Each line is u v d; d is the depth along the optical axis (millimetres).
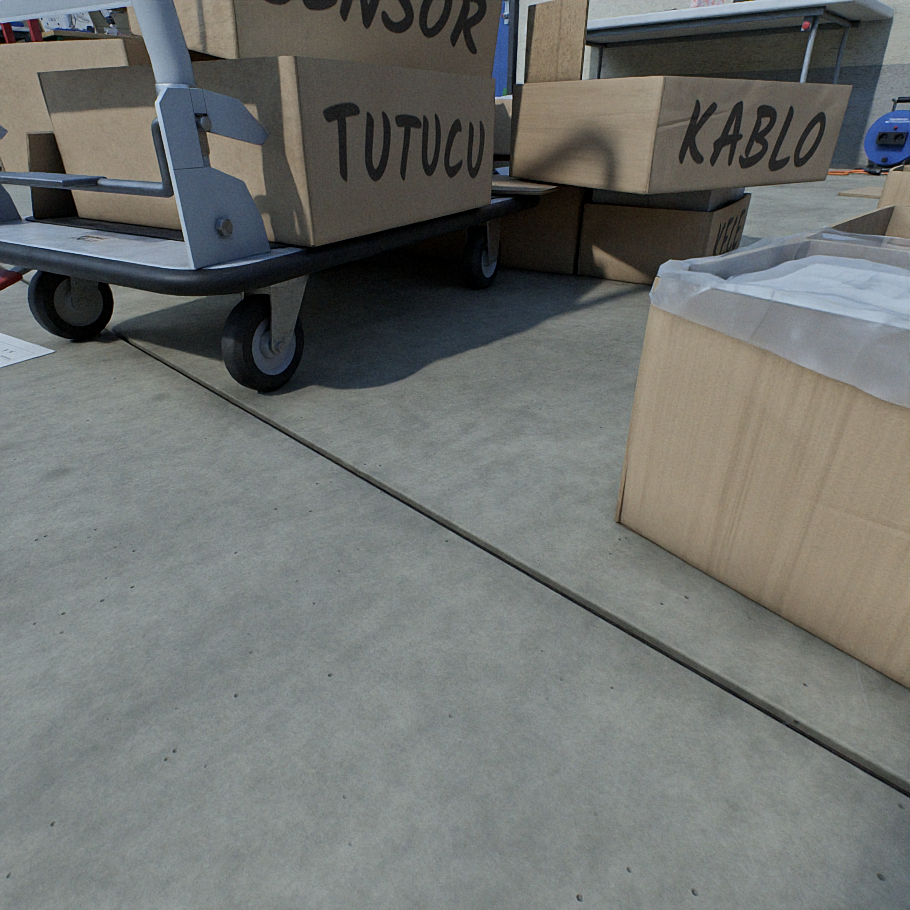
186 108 437
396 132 595
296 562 386
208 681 304
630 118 771
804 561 318
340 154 538
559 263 1088
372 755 269
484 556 391
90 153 641
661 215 962
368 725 282
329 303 928
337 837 238
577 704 292
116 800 251
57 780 259
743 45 3493
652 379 357
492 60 872
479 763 265
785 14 2751
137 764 265
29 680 305
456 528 424
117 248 553
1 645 325
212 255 487
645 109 750
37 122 879
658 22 3097
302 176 512
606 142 813
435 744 273
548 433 543
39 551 396
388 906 217
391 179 608
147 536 410
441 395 619
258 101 501
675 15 3017
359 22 739
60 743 274
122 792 254
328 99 509
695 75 3721
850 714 287
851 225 635
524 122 942
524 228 1090
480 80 708
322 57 735
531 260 1111
